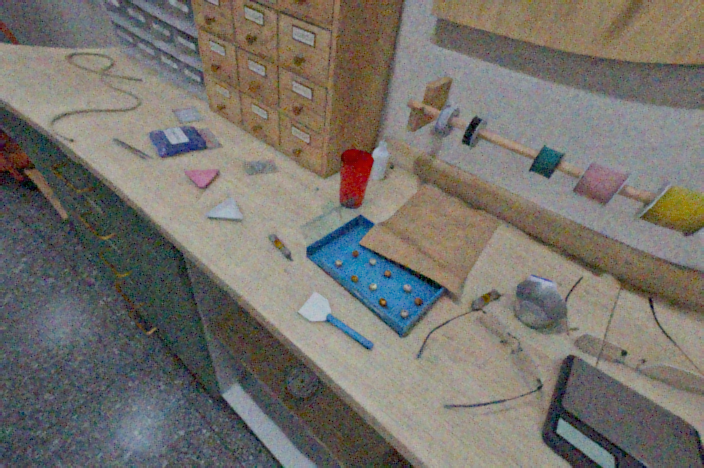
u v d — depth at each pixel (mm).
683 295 640
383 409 454
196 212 678
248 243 634
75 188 874
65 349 1381
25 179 1924
